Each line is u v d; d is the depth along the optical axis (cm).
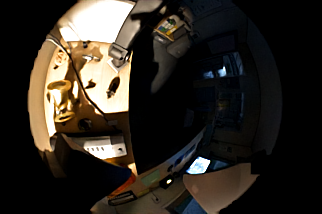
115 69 26.7
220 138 151.0
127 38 12.6
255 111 63.4
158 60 142.8
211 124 152.4
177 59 188.4
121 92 30.0
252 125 66.6
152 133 137.5
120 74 29.1
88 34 12.1
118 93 29.2
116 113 28.7
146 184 43.3
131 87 110.0
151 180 47.4
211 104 189.8
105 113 25.7
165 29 100.8
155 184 52.5
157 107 143.7
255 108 64.0
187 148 90.2
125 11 8.8
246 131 80.5
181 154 80.0
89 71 20.1
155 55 137.3
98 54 21.2
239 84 103.8
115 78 27.9
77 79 16.9
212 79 183.0
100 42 20.2
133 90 112.4
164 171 60.4
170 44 143.8
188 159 103.9
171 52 159.1
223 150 105.2
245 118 90.6
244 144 74.5
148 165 107.4
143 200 31.2
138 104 118.5
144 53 120.7
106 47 22.8
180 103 194.4
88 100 20.5
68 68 13.0
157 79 142.1
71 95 15.6
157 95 143.0
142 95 122.8
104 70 24.3
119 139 23.4
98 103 23.7
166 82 158.2
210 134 150.5
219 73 878.7
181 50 144.9
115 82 28.0
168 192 45.2
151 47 129.9
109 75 26.0
